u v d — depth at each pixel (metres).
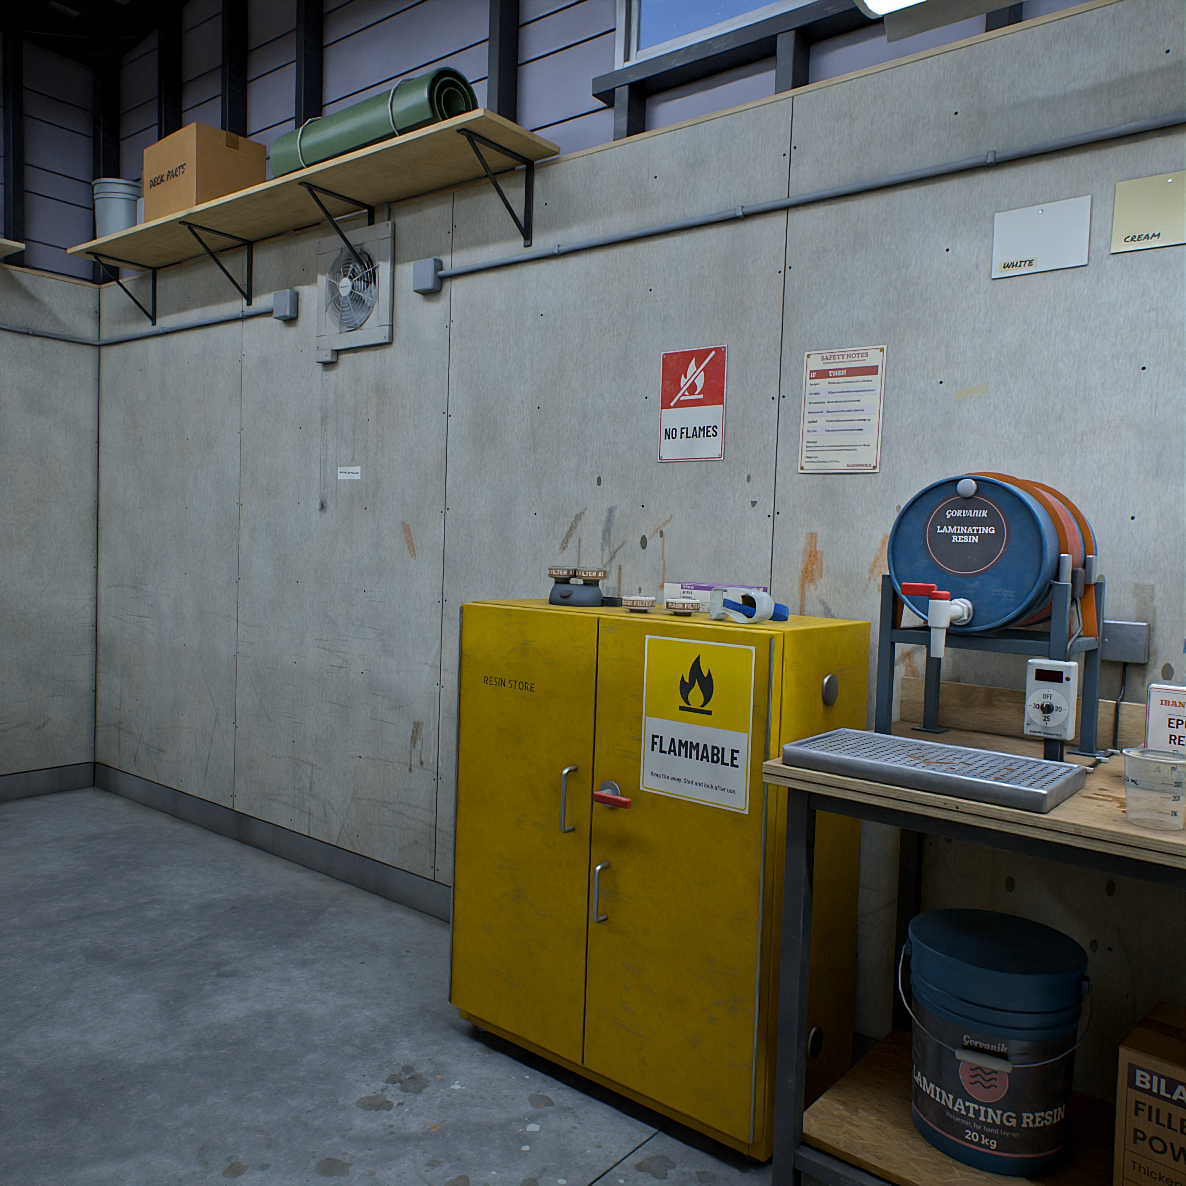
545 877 2.340
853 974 2.336
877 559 2.338
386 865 3.488
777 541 2.503
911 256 2.279
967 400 2.204
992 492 1.763
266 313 3.892
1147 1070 1.610
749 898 1.995
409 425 3.374
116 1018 2.594
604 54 2.952
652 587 2.747
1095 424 2.044
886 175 2.314
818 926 2.173
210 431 4.159
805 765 1.727
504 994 2.430
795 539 2.471
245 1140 2.097
